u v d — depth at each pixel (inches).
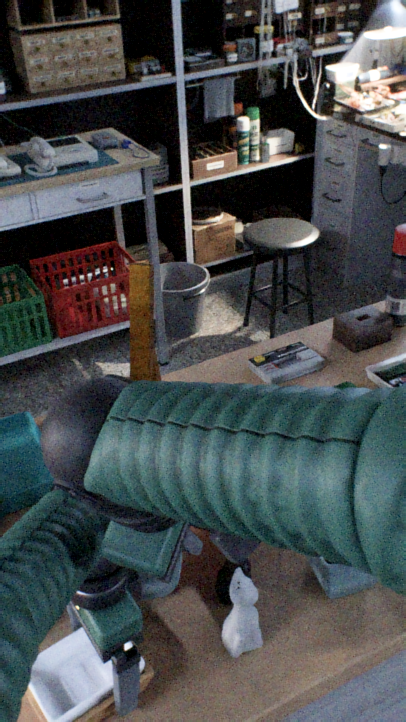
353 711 38.86
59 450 15.79
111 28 109.68
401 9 111.44
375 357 54.16
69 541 21.41
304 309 130.03
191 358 118.44
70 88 108.01
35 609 18.38
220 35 117.22
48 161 93.99
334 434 10.27
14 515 42.32
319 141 129.26
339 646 34.36
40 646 35.11
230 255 133.66
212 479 11.99
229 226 130.91
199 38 120.61
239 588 32.23
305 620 35.57
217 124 129.55
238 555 18.38
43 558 20.08
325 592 35.61
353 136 121.72
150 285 41.93
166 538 20.44
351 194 126.51
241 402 12.30
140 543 20.45
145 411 14.03
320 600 36.48
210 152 125.36
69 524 22.04
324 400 11.01
